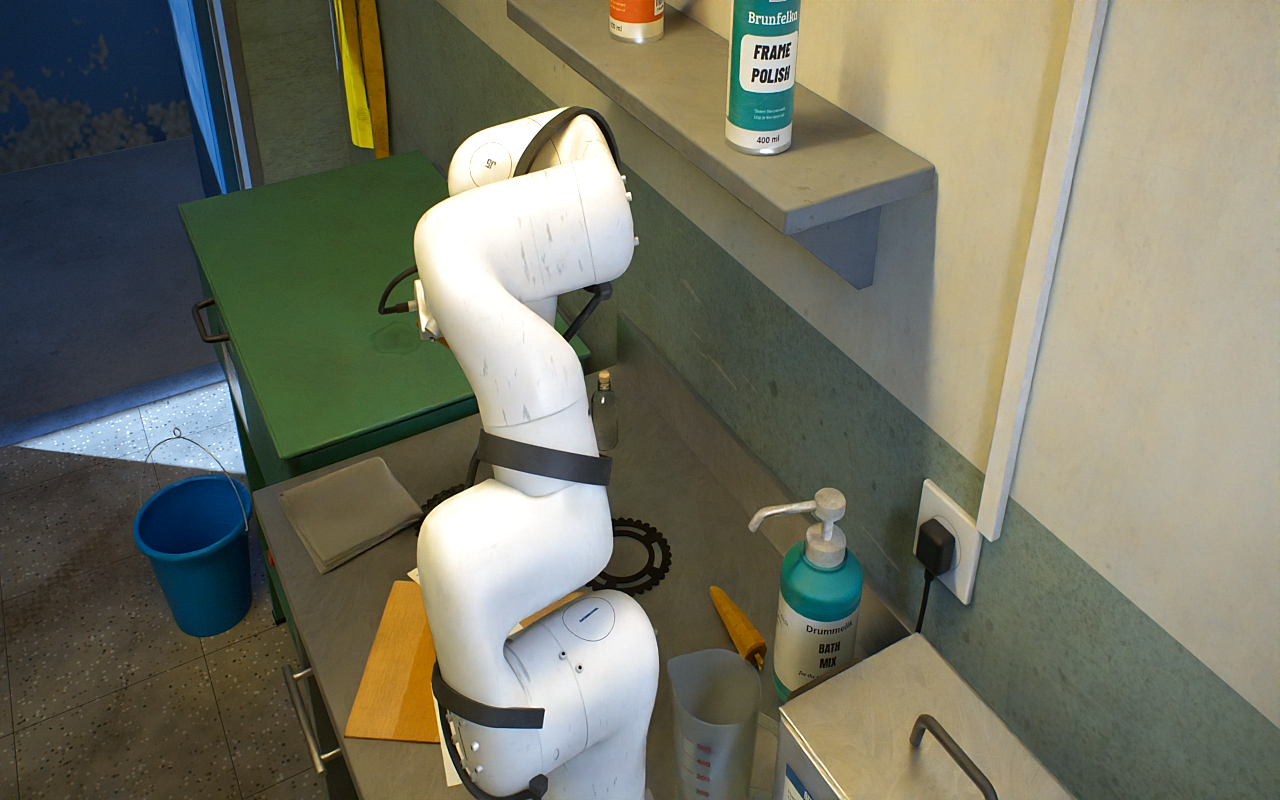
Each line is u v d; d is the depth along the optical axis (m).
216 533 2.645
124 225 4.094
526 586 0.801
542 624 0.862
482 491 0.816
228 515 2.621
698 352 1.532
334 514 1.459
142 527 2.480
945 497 1.117
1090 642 0.990
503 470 0.824
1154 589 0.913
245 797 2.219
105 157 4.550
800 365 1.310
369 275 1.923
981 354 1.033
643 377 1.677
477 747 0.811
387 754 1.177
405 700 1.227
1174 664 0.911
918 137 1.044
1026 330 0.958
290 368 1.699
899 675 0.977
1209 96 0.772
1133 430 0.896
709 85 1.172
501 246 0.830
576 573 0.831
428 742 1.187
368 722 1.204
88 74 4.426
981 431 1.057
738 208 1.356
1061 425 0.964
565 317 1.830
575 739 0.838
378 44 2.562
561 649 0.841
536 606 0.822
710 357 1.504
